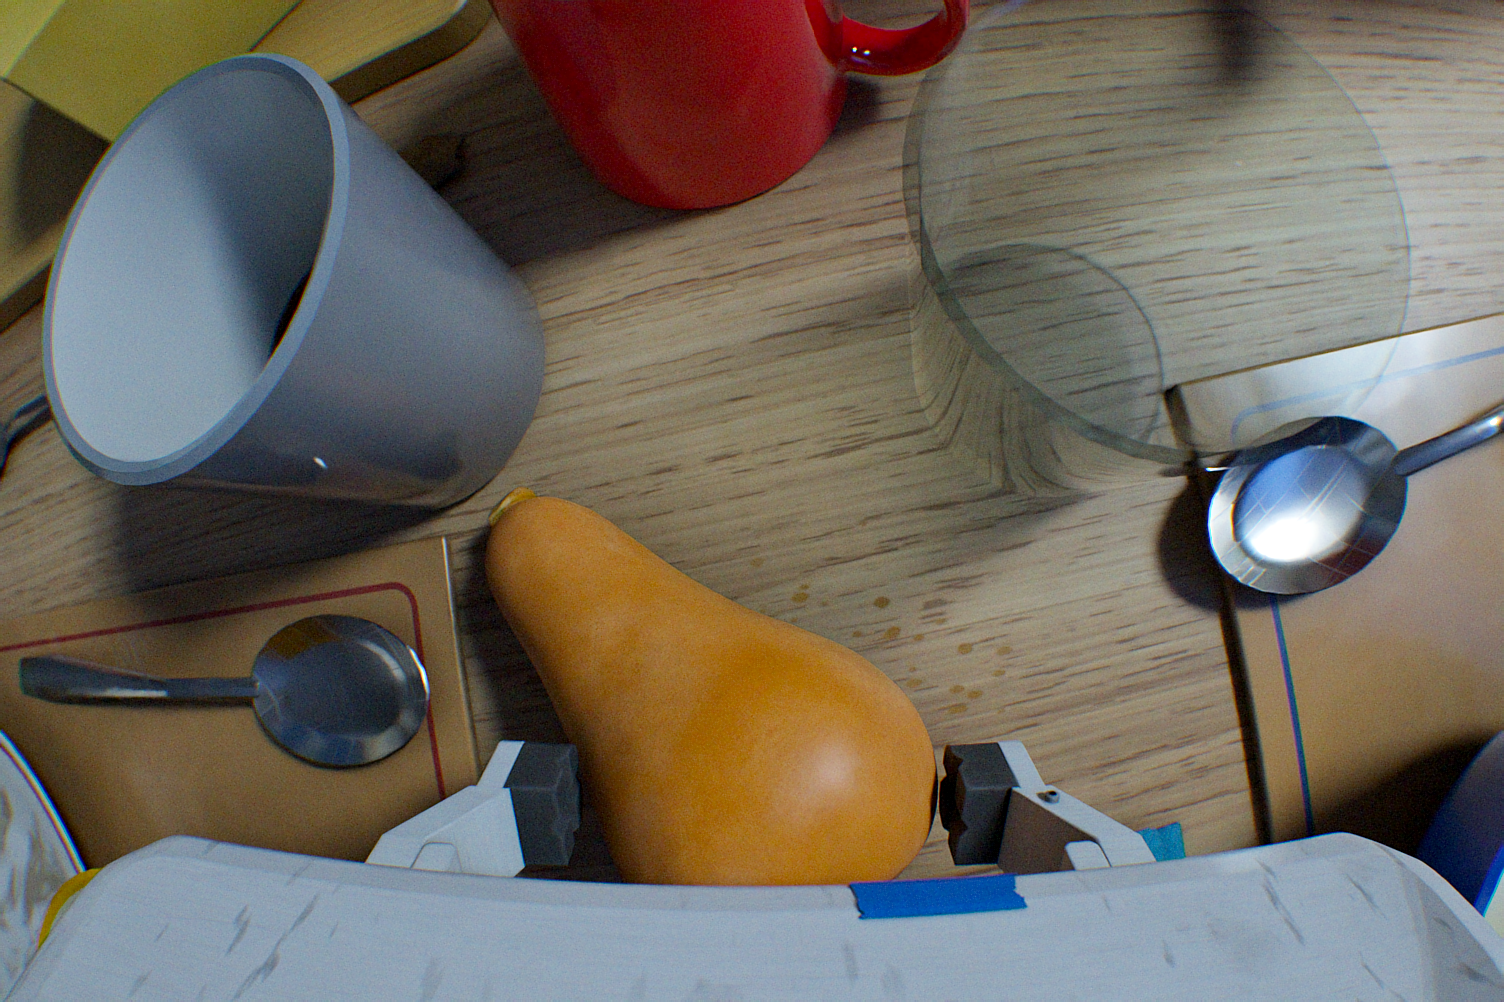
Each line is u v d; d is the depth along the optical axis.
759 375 0.195
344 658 0.196
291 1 0.200
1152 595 0.181
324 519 0.206
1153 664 0.180
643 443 0.197
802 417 0.193
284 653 0.195
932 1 0.197
